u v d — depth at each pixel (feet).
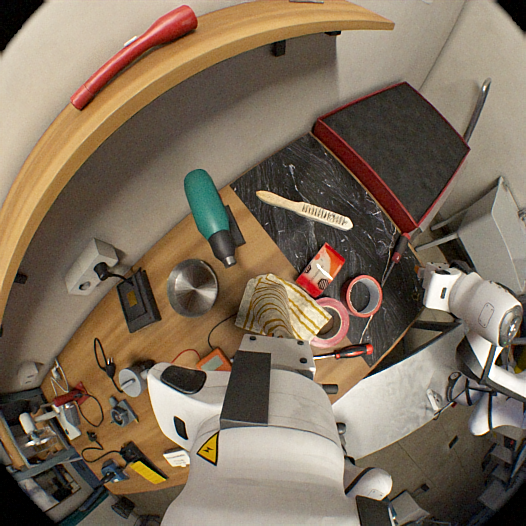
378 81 1.976
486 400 0.962
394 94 2.109
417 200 1.784
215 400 0.308
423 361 2.093
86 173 0.835
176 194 1.648
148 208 1.515
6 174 0.329
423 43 1.412
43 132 0.426
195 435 0.316
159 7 0.366
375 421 1.971
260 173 2.058
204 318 1.811
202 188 1.181
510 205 2.171
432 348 2.118
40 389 1.541
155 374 0.359
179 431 0.325
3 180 0.324
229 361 1.692
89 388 1.634
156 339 1.774
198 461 0.208
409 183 1.820
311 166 2.066
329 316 1.568
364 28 0.559
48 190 0.363
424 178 1.835
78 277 1.172
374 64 1.596
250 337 0.607
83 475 2.099
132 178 1.162
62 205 0.815
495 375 0.597
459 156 1.921
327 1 0.565
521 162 1.569
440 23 0.938
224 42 0.425
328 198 1.995
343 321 1.590
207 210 1.149
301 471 0.180
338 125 1.956
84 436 1.451
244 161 1.944
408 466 3.542
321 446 0.225
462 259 4.693
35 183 0.361
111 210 1.210
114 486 1.257
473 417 0.980
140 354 1.742
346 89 1.830
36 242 0.756
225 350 1.756
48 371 1.628
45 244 0.841
